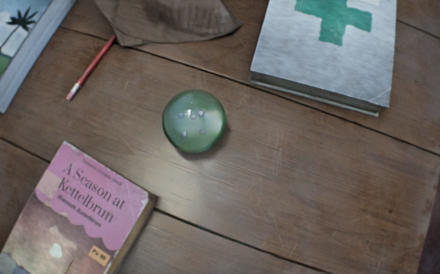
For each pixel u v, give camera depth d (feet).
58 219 1.065
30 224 1.060
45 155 1.231
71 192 1.093
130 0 1.363
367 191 1.172
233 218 1.155
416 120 1.246
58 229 1.055
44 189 1.096
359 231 1.131
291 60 1.206
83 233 1.050
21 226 1.058
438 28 1.373
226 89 1.294
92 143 1.241
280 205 1.165
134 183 1.123
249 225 1.148
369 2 1.283
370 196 1.166
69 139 1.248
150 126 1.257
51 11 1.314
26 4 1.286
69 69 1.336
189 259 1.117
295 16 1.262
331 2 1.281
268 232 1.139
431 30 1.369
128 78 1.316
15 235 1.048
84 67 1.336
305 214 1.154
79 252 1.032
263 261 1.111
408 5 1.408
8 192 1.189
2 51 1.217
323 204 1.163
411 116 1.251
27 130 1.262
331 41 1.228
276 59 1.208
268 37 1.235
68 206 1.079
